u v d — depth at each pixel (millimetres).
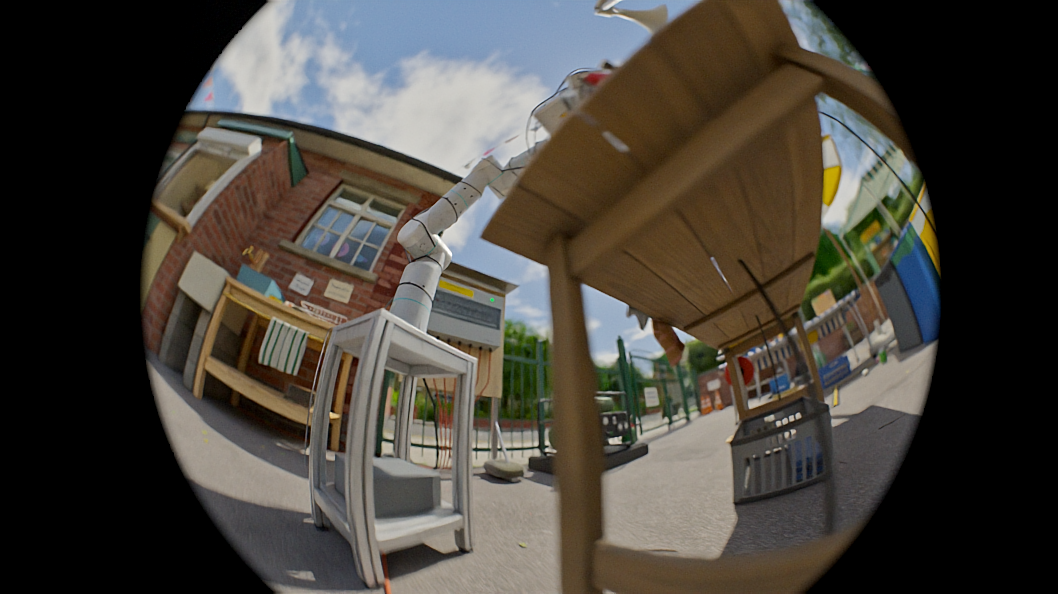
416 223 642
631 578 84
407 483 325
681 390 3937
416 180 2336
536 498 796
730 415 2307
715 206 326
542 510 644
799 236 346
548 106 450
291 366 601
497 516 570
